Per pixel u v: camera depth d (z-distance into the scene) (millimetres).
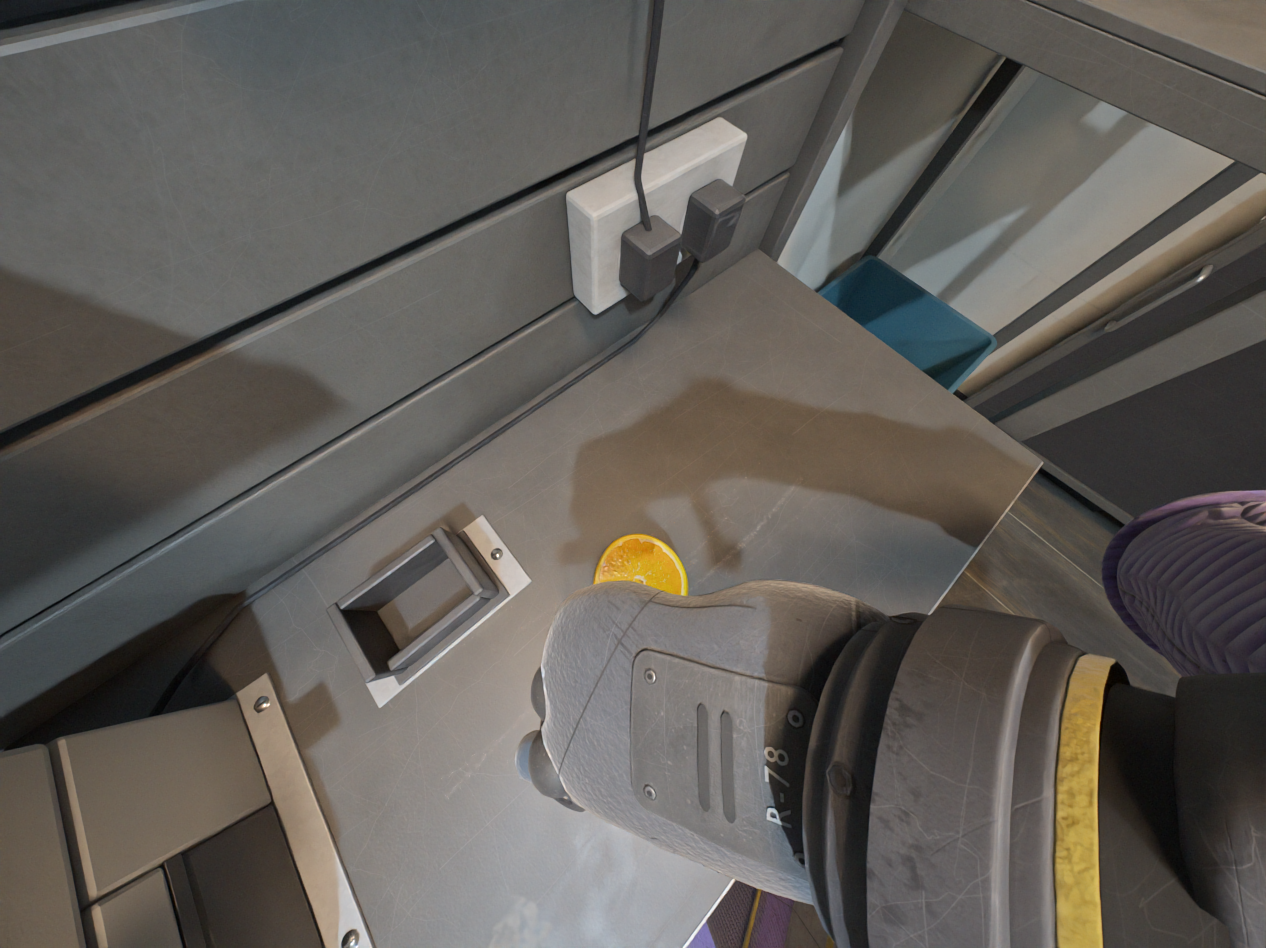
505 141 201
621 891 260
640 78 226
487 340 297
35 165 117
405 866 260
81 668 266
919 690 54
